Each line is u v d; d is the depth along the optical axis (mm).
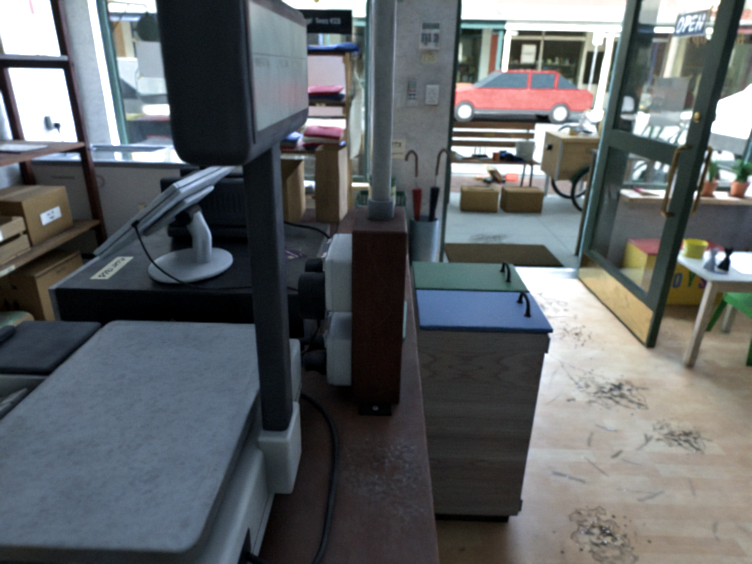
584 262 3490
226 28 274
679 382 2432
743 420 2174
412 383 790
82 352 599
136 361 585
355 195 3442
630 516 1691
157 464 436
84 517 384
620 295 2989
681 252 2740
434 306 1477
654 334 2677
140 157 2879
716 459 1951
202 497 402
